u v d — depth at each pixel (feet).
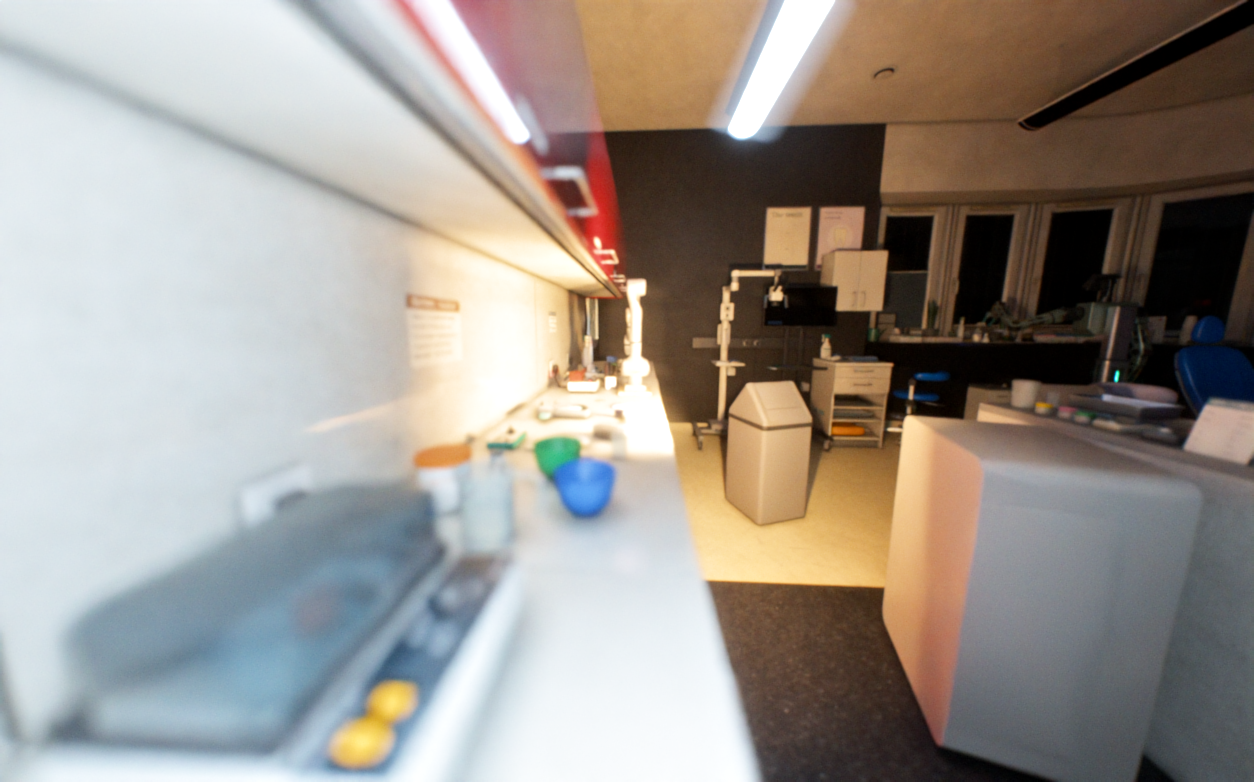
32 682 0.926
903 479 4.515
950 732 3.334
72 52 0.896
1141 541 2.720
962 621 3.171
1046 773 3.125
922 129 11.606
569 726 0.962
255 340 1.452
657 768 0.872
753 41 8.244
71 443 0.986
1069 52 8.578
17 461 0.901
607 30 7.934
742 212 12.273
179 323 1.213
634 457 2.873
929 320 13.311
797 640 4.649
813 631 4.784
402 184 1.756
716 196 12.248
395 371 2.276
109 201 1.052
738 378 13.087
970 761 3.369
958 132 11.560
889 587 4.767
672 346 13.057
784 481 7.221
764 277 12.534
